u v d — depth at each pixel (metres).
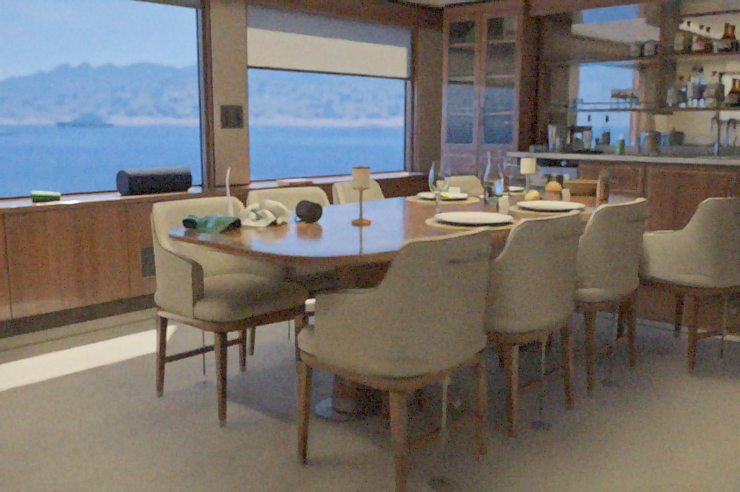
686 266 3.290
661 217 4.957
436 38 6.534
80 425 2.743
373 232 2.603
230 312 2.668
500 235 2.623
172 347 3.701
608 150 5.754
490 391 3.111
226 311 2.664
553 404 2.970
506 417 2.836
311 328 2.360
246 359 3.518
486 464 2.443
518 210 3.262
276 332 3.975
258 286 2.926
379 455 2.506
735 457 2.503
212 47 4.805
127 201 4.239
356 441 2.616
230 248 2.315
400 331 2.071
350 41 5.833
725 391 3.123
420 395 2.872
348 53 5.832
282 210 2.835
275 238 2.457
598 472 2.391
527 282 2.521
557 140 5.672
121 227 4.242
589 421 2.801
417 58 6.389
